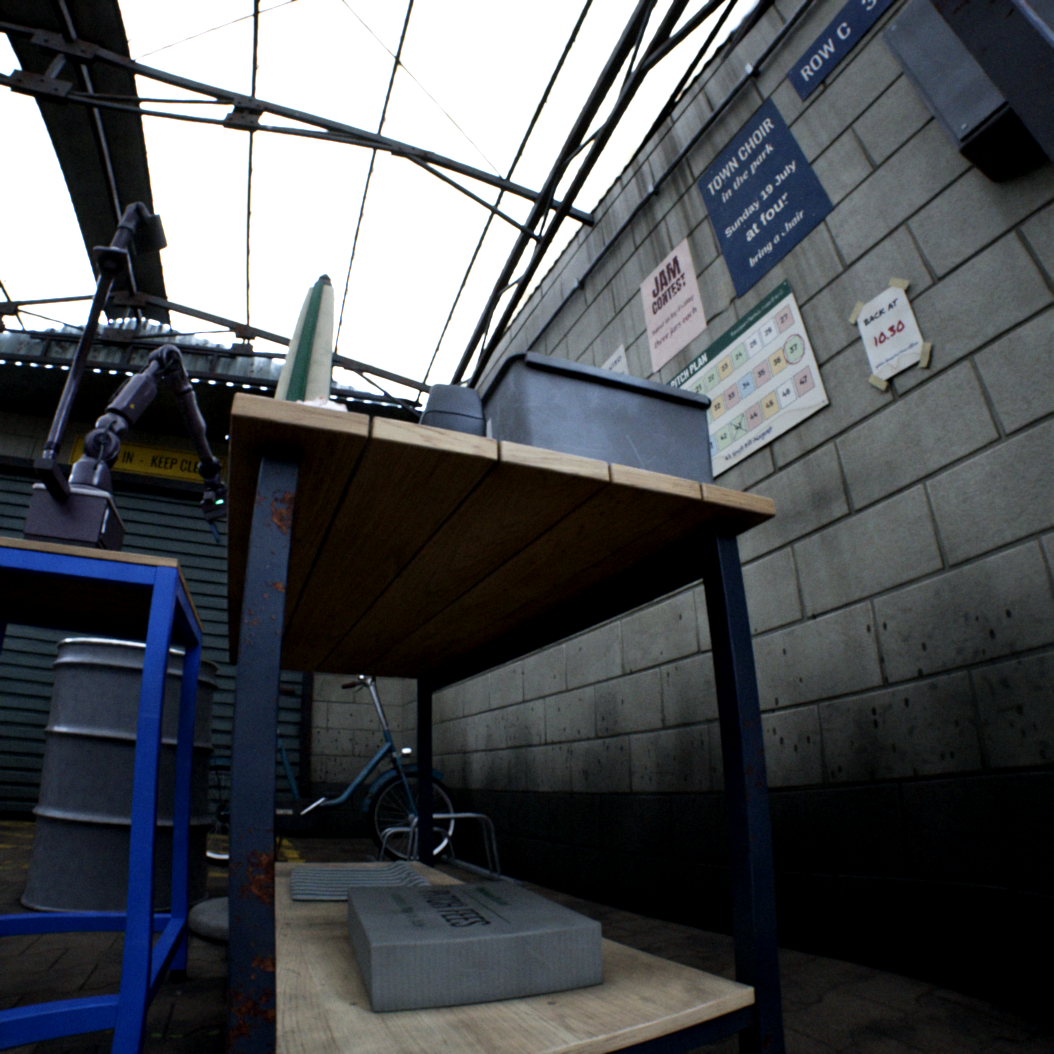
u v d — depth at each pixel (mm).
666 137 2223
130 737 1705
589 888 2050
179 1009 943
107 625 1300
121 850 1575
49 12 2076
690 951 1328
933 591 1107
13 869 1939
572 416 706
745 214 1761
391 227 3052
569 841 2220
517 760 2734
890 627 1191
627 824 1926
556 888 2245
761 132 1700
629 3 1861
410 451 559
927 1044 754
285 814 2750
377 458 569
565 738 2379
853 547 1314
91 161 2705
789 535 1502
